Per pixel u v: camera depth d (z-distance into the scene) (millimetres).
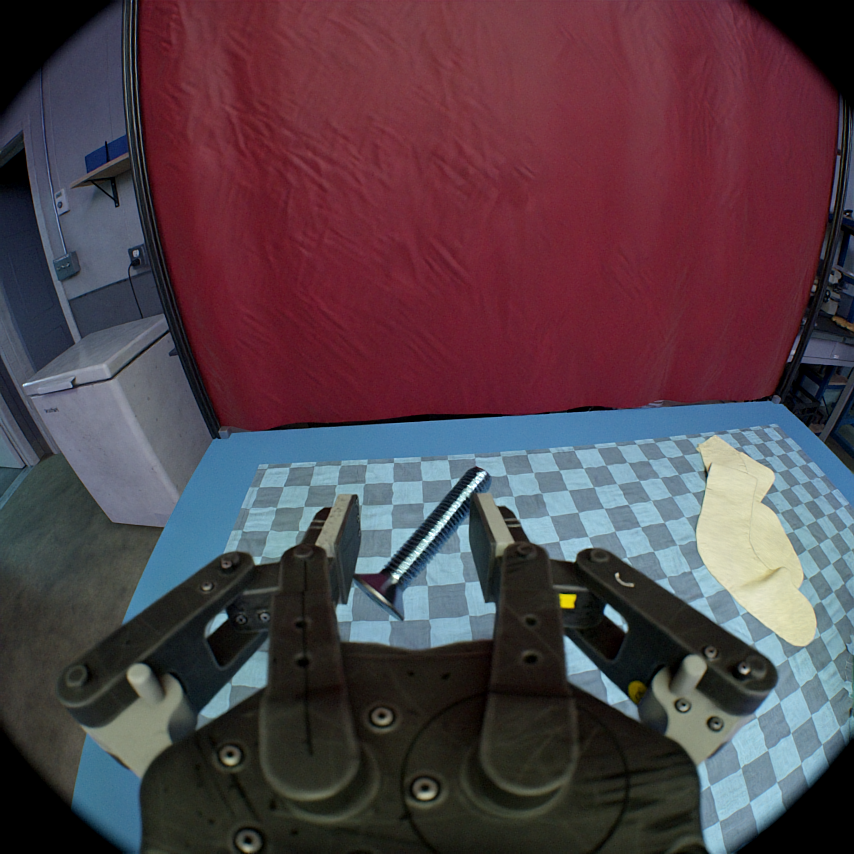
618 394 639
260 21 244
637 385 625
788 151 320
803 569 306
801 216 393
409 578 114
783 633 247
